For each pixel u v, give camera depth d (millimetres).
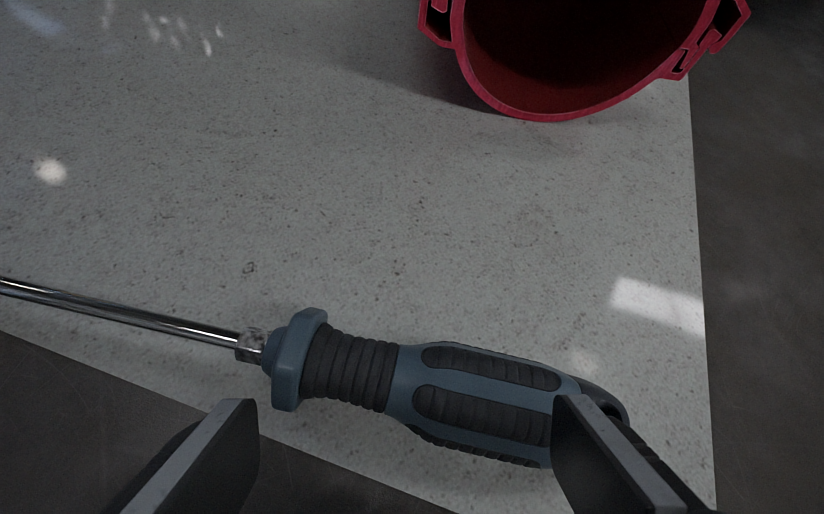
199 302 143
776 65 283
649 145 218
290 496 118
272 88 205
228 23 228
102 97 187
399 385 112
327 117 199
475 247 170
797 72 282
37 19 209
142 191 164
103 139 175
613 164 207
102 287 141
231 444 82
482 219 178
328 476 122
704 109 245
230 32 224
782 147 235
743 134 236
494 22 246
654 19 195
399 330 147
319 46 227
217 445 76
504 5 264
